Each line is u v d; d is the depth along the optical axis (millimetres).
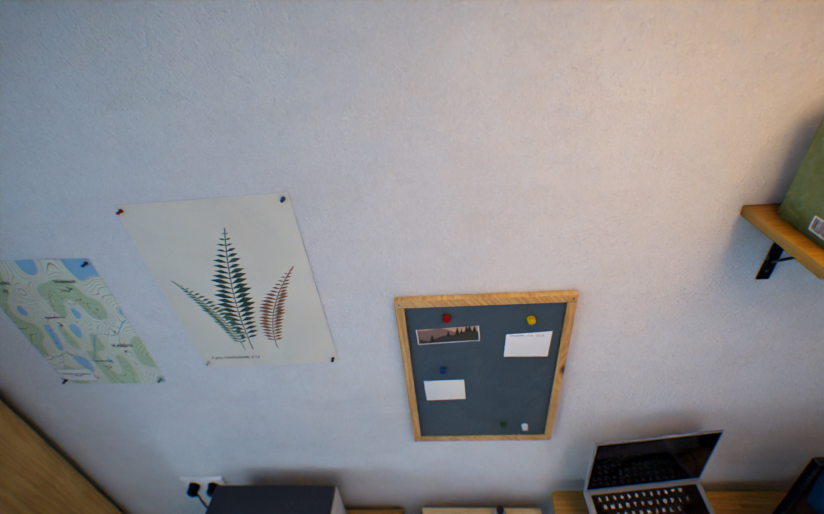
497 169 744
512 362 1026
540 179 752
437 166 745
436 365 1044
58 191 805
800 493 975
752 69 634
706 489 1367
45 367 1127
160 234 854
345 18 615
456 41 627
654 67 638
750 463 1267
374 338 1011
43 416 1268
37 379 1160
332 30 625
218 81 674
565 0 591
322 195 788
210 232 845
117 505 1612
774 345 973
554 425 1192
